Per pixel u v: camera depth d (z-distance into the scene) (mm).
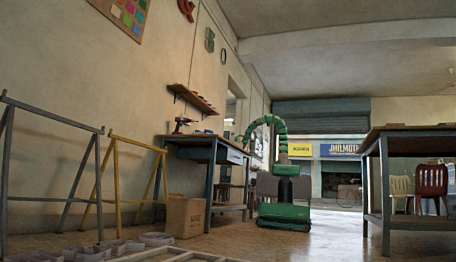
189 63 2855
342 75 5519
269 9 3708
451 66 4561
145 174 2120
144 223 2073
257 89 5760
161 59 2357
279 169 2498
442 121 5717
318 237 2030
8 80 1129
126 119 1924
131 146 1970
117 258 954
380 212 5739
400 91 5984
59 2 1377
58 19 1379
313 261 1248
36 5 1245
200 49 3119
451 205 1482
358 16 3630
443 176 3020
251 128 2796
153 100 2238
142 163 2088
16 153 1167
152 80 2228
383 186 1478
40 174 1285
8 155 883
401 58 4573
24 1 1178
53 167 1360
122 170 1874
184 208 1630
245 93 4906
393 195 4194
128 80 1948
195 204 1727
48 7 1314
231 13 3868
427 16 3375
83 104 1562
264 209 2499
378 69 5087
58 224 1358
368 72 5260
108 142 1754
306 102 6785
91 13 1604
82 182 1542
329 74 5534
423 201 4018
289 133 6945
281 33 4225
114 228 1701
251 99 5312
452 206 1471
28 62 1225
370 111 6182
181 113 2677
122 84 1887
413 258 1303
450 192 3047
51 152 1352
